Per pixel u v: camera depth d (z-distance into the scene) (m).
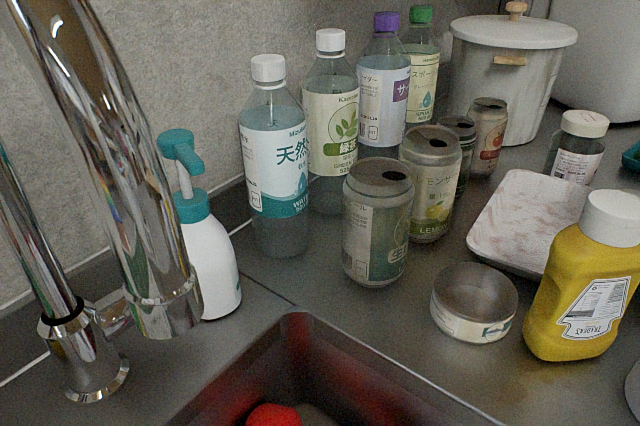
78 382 0.331
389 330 0.398
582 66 0.764
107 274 0.405
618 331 0.390
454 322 0.378
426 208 0.464
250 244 0.505
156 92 0.396
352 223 0.400
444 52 0.862
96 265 0.392
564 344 0.349
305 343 0.446
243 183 0.510
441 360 0.370
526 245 0.489
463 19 0.695
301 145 0.418
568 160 0.564
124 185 0.120
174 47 0.394
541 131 0.742
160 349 0.385
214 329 0.403
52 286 0.291
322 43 0.447
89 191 0.124
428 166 0.436
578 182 0.575
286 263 0.477
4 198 0.249
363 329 0.400
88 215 0.384
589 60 0.747
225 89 0.458
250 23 0.454
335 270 0.466
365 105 0.550
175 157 0.341
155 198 0.127
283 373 0.459
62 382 0.352
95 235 0.397
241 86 0.475
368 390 0.417
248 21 0.451
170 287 0.144
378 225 0.387
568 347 0.349
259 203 0.444
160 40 0.381
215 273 0.382
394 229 0.393
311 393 0.495
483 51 0.624
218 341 0.392
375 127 0.558
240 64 0.463
